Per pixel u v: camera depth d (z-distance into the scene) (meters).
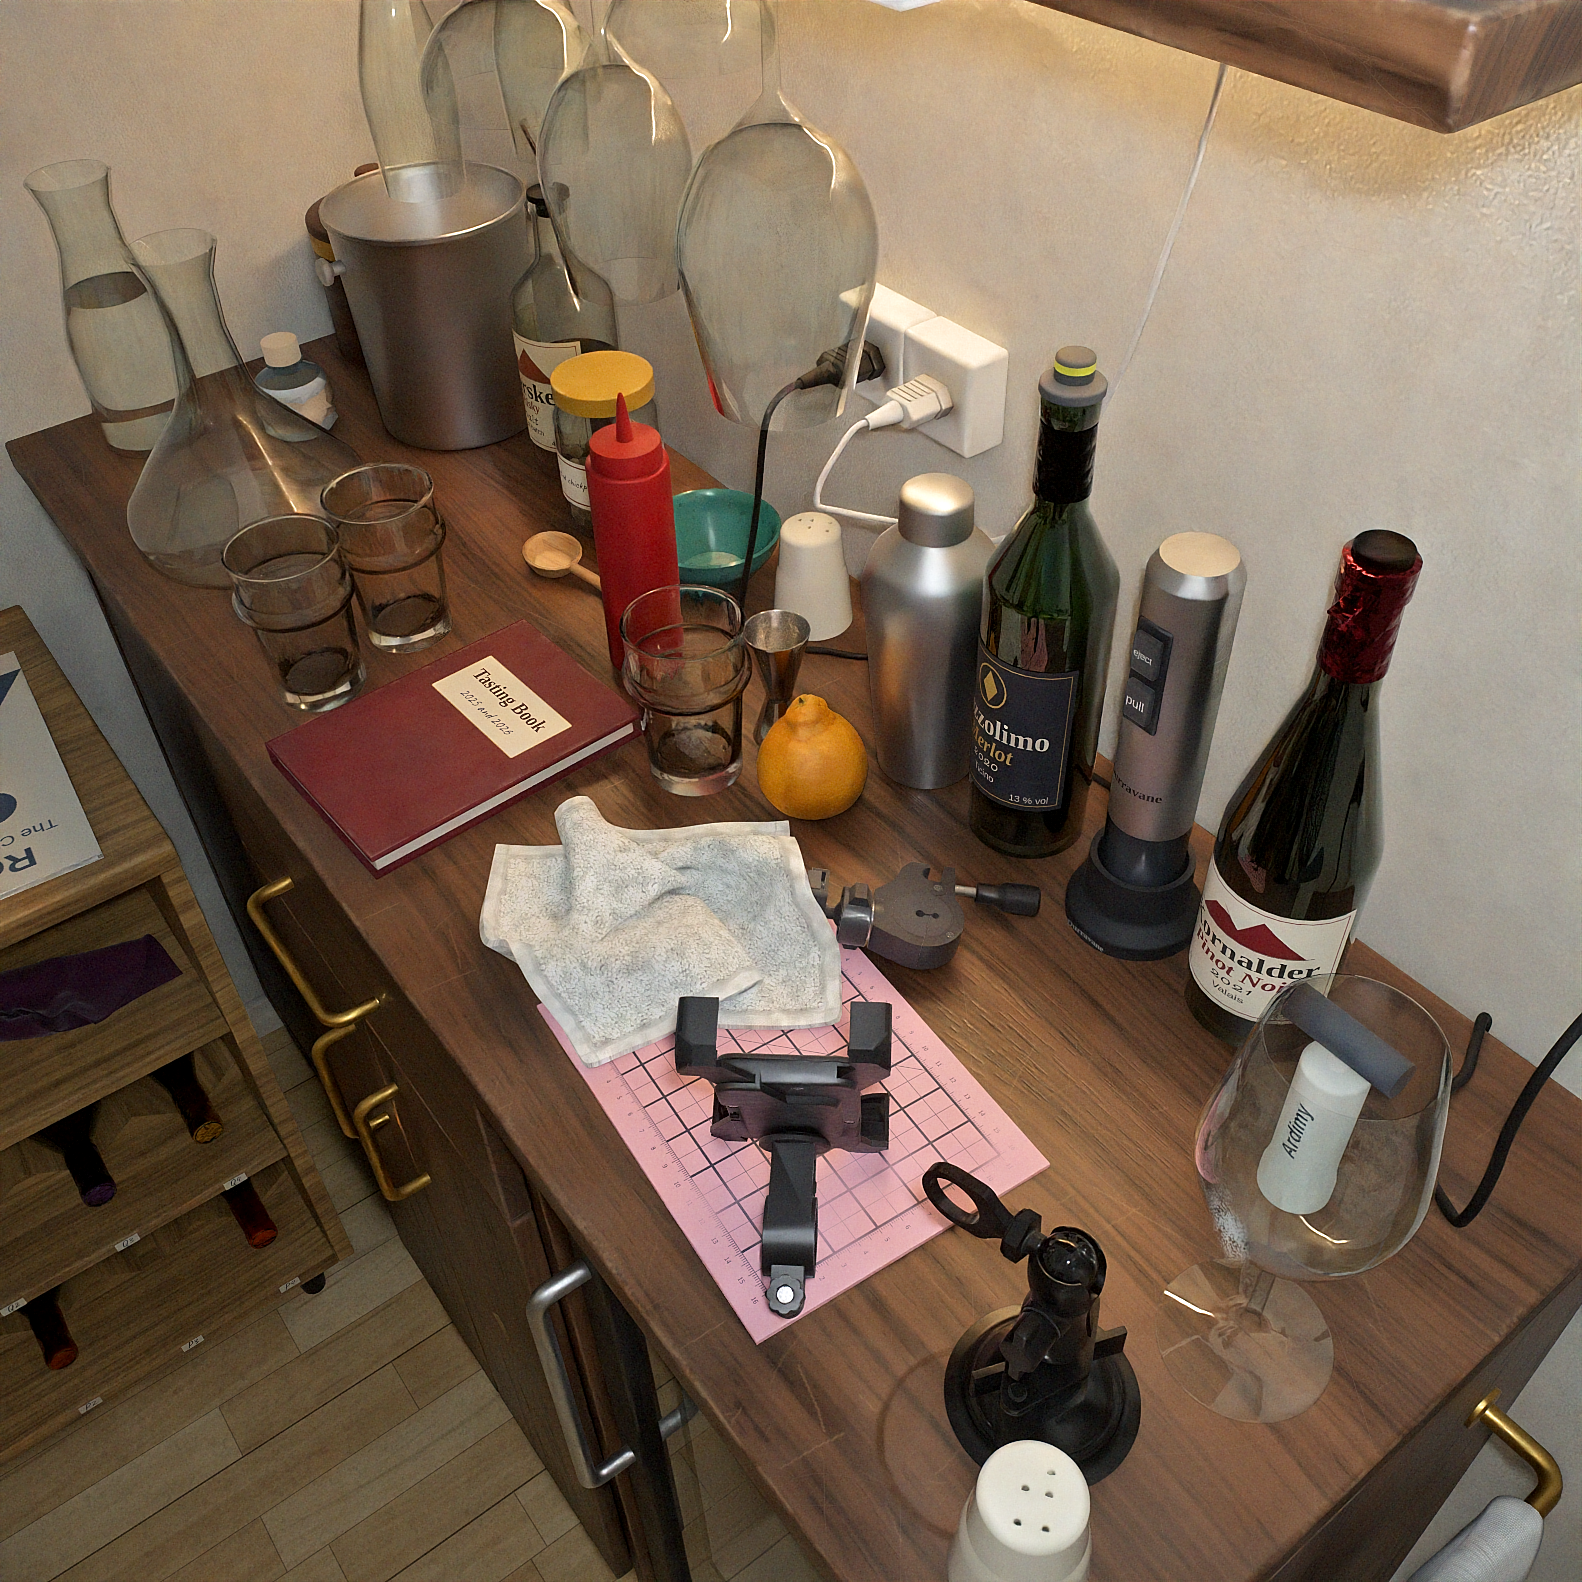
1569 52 0.318
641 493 0.961
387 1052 1.053
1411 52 0.306
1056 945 0.874
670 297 1.221
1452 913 0.827
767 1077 0.647
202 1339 1.560
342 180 1.420
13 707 1.307
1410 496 0.730
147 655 1.356
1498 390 0.667
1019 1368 0.601
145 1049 1.314
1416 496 0.727
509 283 1.226
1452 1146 0.767
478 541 1.198
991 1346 0.681
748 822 0.946
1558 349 0.636
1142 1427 0.667
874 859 0.929
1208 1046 0.818
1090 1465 0.652
